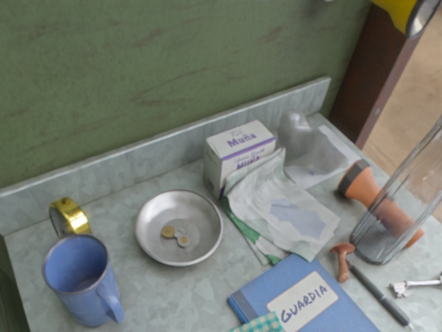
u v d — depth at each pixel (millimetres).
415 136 1984
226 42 433
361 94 602
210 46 424
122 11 341
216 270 435
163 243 449
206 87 467
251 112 530
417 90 2253
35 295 400
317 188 526
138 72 397
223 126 518
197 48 416
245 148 449
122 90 402
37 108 363
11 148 379
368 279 430
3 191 399
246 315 385
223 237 463
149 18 360
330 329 383
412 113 2107
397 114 2091
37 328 379
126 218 470
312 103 601
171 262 404
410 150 1912
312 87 569
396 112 2102
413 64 2436
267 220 472
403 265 458
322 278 418
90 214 470
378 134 1971
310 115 626
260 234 462
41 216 450
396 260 462
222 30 417
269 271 419
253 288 404
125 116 429
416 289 439
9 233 442
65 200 370
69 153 423
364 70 579
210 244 443
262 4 422
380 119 2051
